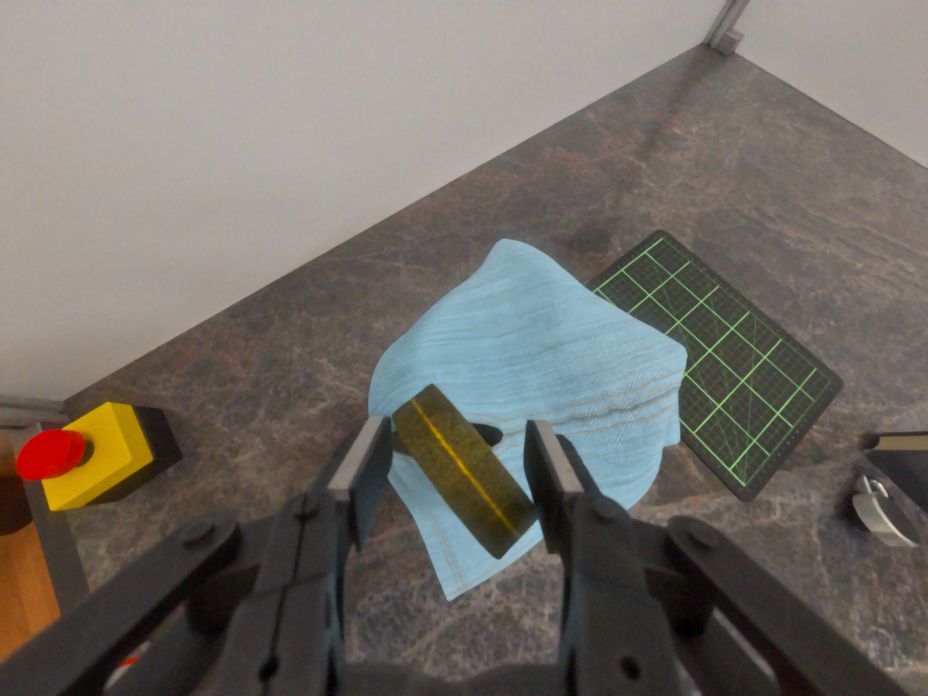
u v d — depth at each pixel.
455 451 0.087
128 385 0.330
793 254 0.419
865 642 0.270
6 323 0.240
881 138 0.506
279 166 0.281
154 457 0.278
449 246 0.406
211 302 0.346
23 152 0.182
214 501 0.294
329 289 0.378
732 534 0.298
